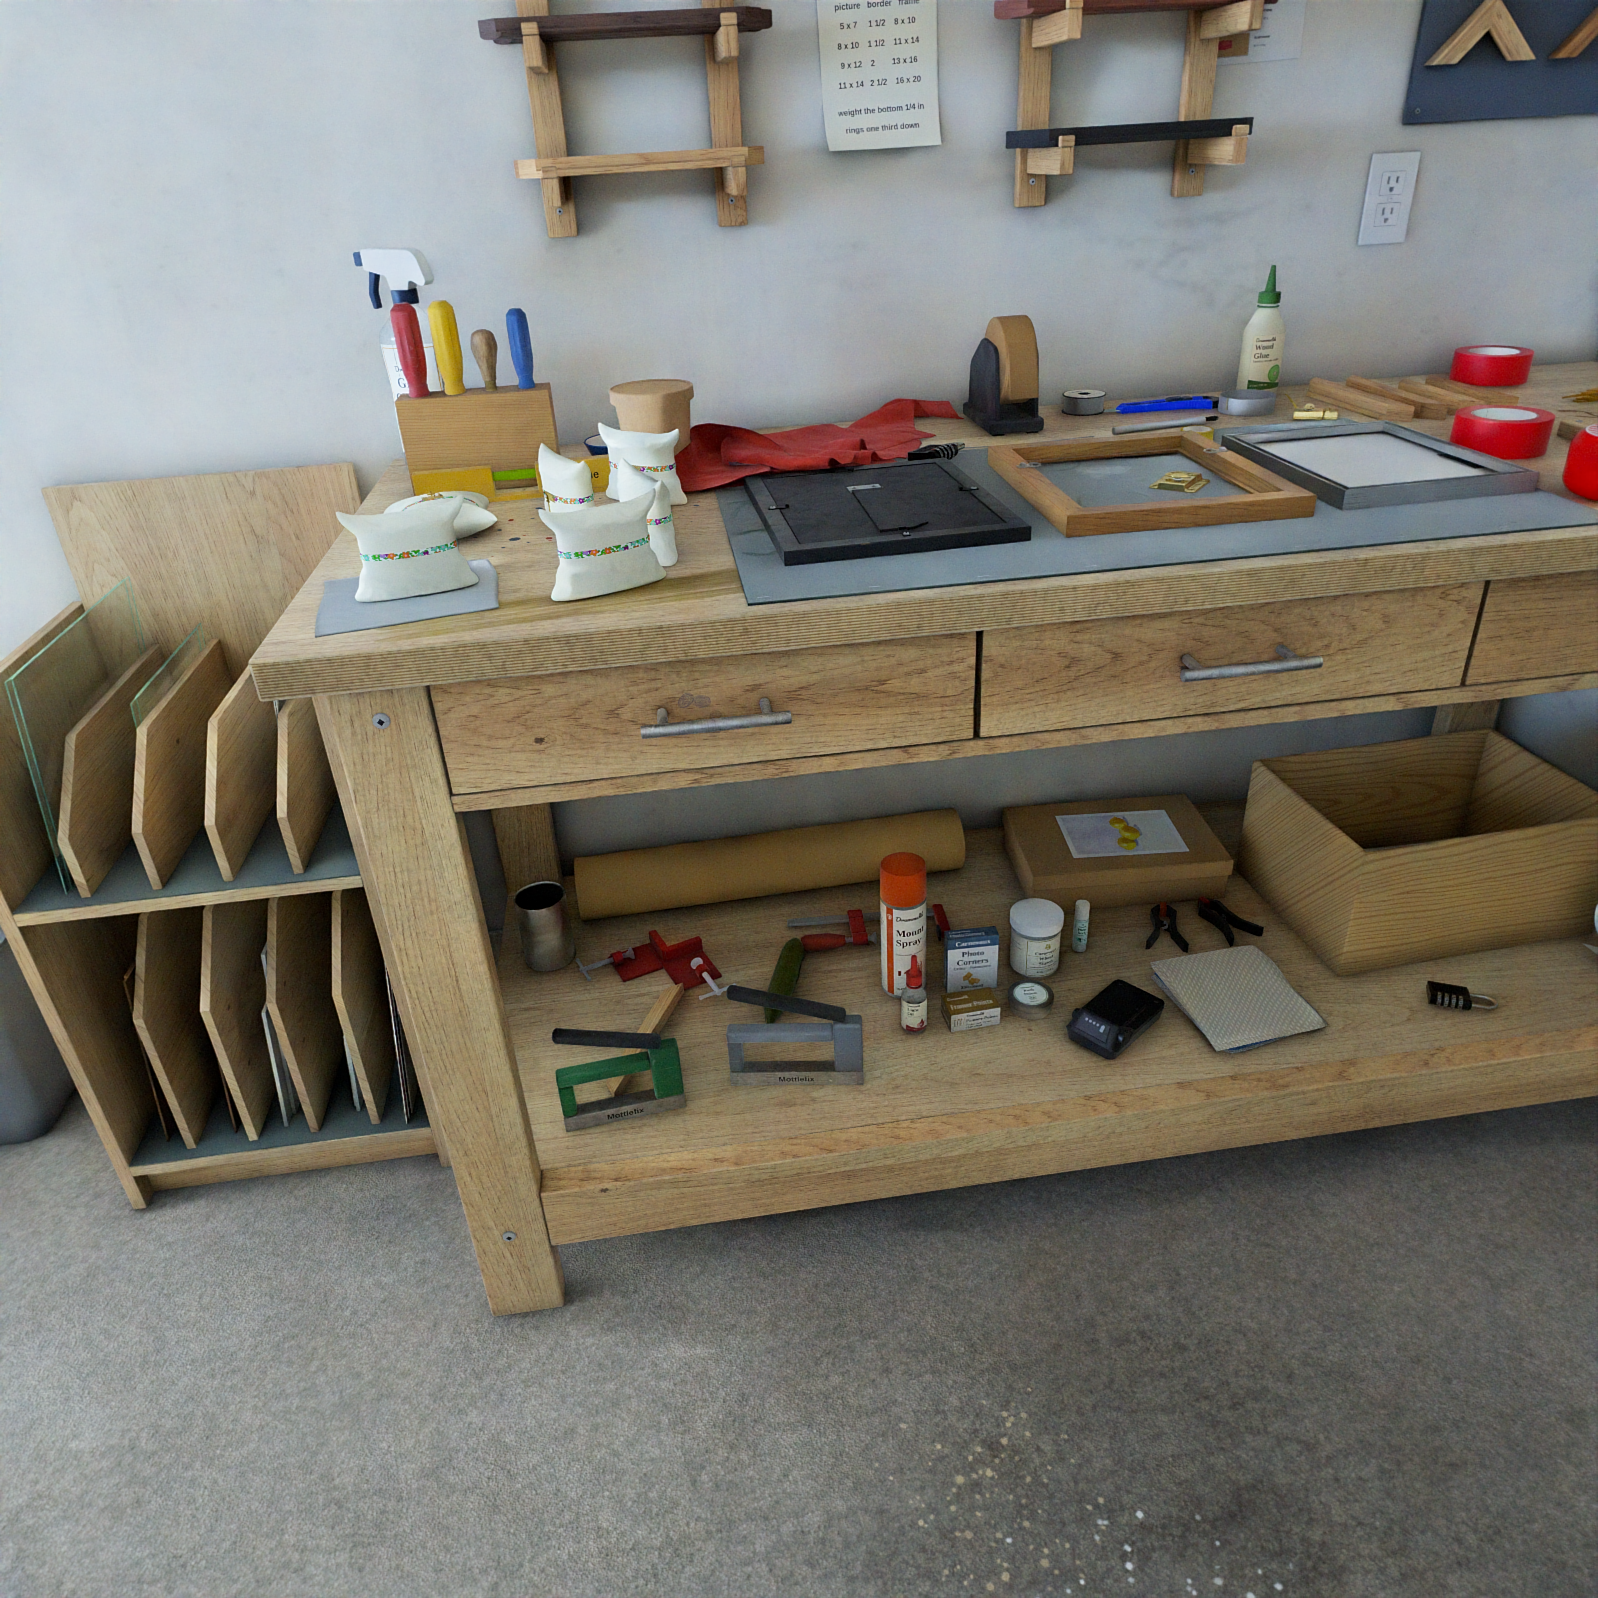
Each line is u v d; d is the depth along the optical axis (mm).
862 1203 1564
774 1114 1442
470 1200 1340
